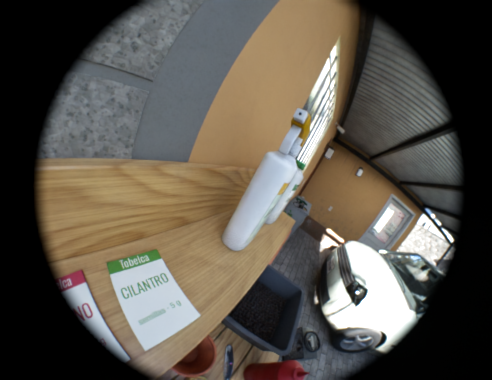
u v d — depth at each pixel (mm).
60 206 51
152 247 158
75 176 59
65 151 51
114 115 79
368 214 2504
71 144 55
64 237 57
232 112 202
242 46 129
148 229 165
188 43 87
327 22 185
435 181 912
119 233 123
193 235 223
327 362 566
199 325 100
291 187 338
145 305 87
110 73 55
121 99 76
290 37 165
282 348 235
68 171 52
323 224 3093
